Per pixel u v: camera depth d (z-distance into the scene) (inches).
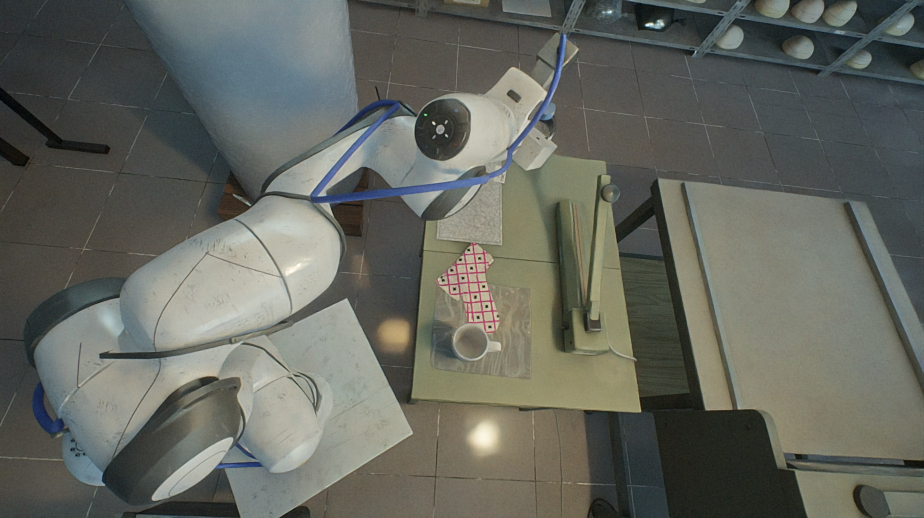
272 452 23.63
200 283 12.44
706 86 111.12
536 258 44.64
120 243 73.38
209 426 13.08
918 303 89.51
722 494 39.14
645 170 95.87
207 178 80.94
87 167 78.76
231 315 12.91
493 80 102.11
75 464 14.85
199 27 38.61
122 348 13.09
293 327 41.09
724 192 56.76
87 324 13.45
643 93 106.89
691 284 49.91
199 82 45.62
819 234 55.71
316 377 38.41
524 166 24.09
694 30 115.62
